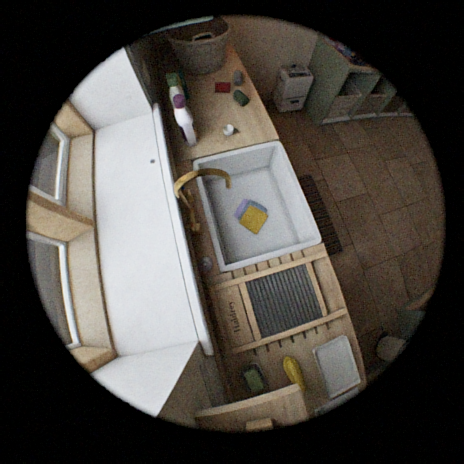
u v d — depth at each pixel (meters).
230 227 1.131
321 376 0.707
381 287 1.683
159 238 0.660
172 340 0.571
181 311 0.596
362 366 0.722
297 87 1.854
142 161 0.744
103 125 0.787
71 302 0.532
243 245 1.103
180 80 1.017
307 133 2.147
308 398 0.689
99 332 0.541
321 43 1.527
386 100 1.916
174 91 0.863
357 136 2.160
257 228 1.111
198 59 1.051
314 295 0.795
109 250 0.645
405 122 2.289
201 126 1.047
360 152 2.095
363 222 1.859
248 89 1.136
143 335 0.572
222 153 1.011
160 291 0.611
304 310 0.782
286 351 0.748
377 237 1.818
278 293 0.795
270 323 0.761
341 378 0.707
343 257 1.761
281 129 2.154
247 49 1.583
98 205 0.690
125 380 0.357
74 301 0.537
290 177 0.986
